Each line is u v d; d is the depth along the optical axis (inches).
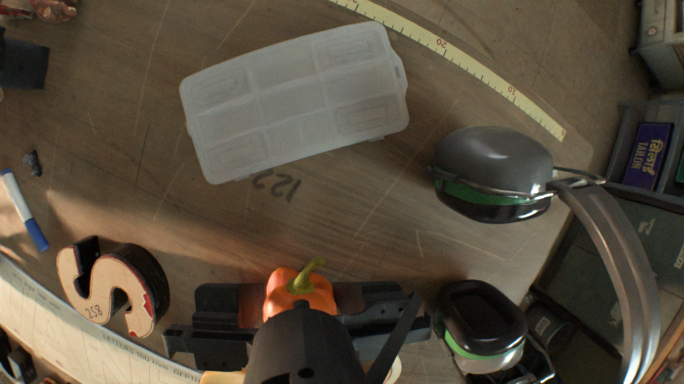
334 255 10.16
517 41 38.18
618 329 28.24
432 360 12.28
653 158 35.82
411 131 9.30
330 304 8.46
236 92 8.38
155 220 9.13
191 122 8.44
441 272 10.87
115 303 8.58
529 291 51.94
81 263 7.88
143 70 7.71
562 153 10.16
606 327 30.57
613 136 44.94
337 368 3.13
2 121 6.85
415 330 5.56
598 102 42.49
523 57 38.99
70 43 6.81
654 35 30.86
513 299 11.87
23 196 7.96
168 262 9.60
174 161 8.69
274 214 9.55
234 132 8.71
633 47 37.91
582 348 46.20
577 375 43.66
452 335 8.25
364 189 9.65
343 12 8.05
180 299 10.06
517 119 9.56
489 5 36.24
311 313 4.68
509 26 37.40
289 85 8.53
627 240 3.05
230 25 7.76
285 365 3.05
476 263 10.97
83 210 8.63
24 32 6.04
